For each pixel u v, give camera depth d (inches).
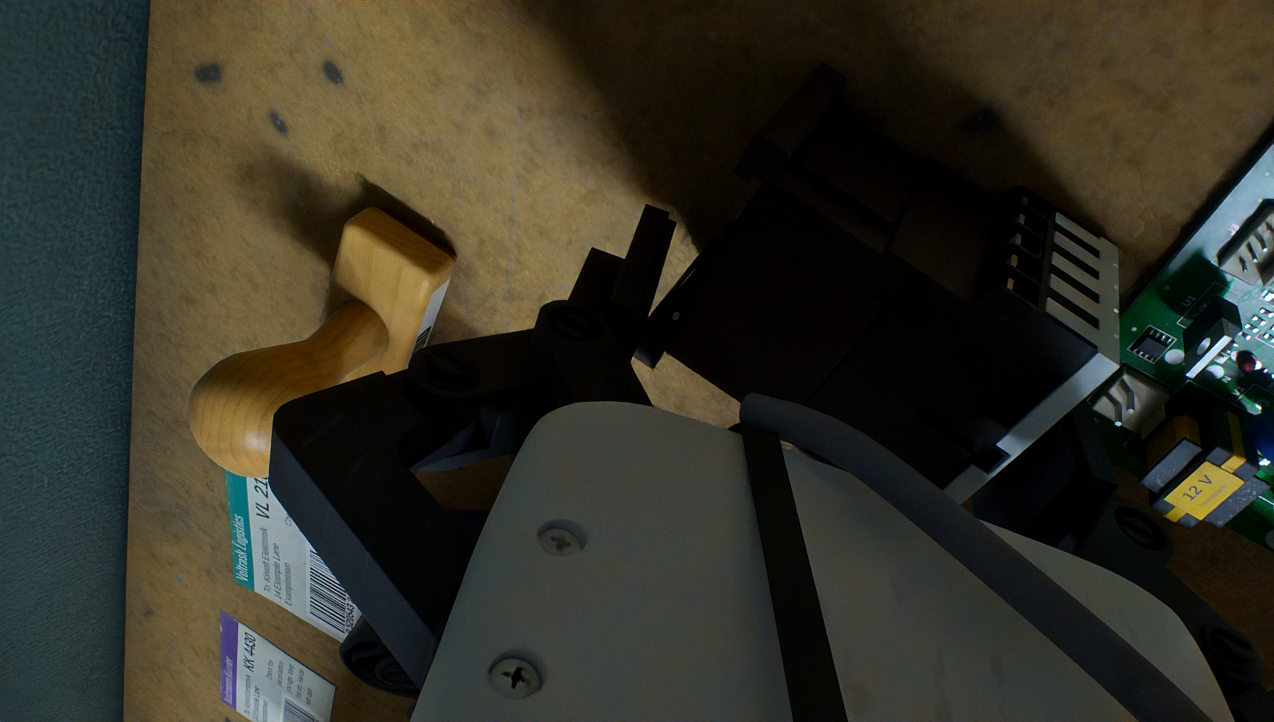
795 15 7.13
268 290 11.71
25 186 10.17
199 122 10.61
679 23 7.56
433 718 3.34
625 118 8.24
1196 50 6.09
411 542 4.46
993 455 6.52
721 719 3.37
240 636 17.75
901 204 6.60
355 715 17.46
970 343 6.03
